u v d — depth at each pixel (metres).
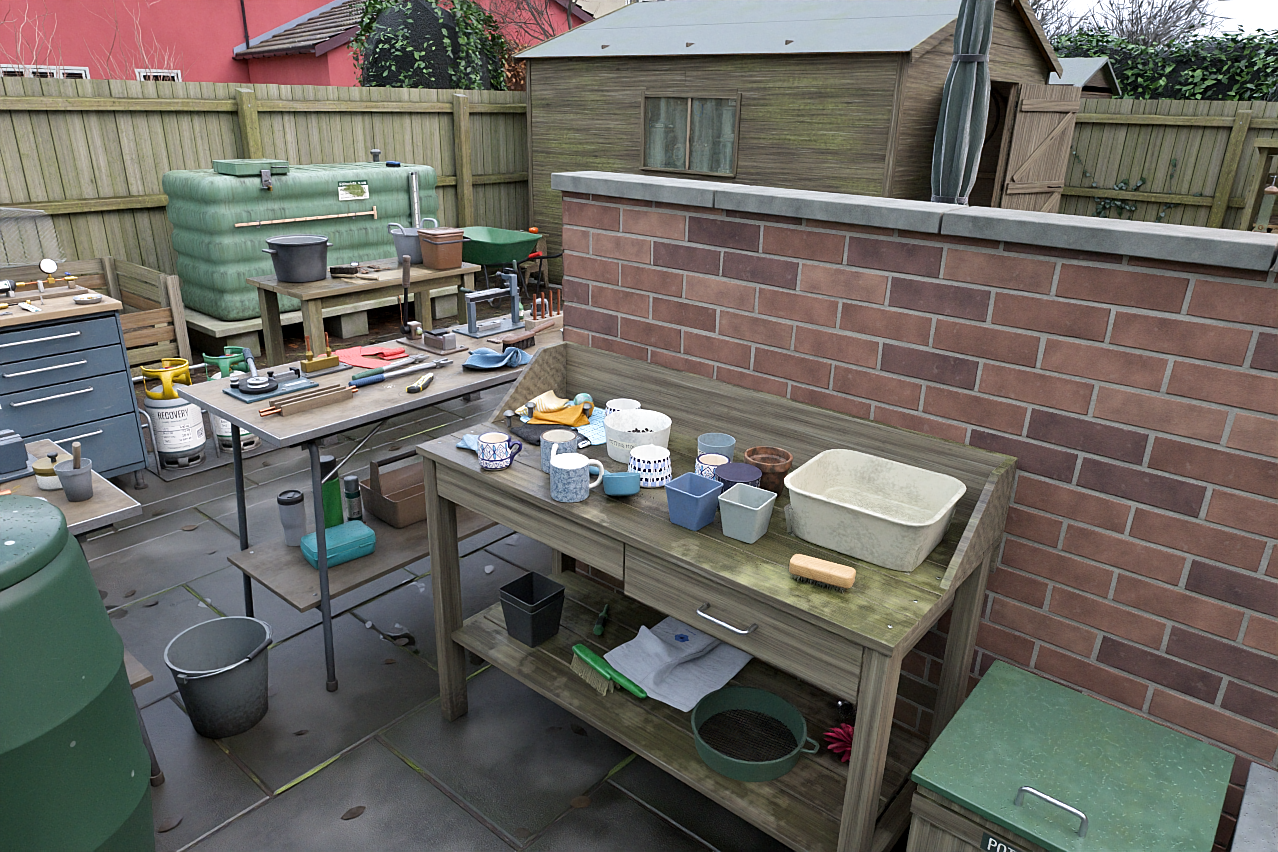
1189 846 1.374
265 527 3.563
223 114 6.286
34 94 5.390
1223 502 1.582
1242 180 7.597
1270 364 1.480
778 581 1.608
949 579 1.603
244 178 5.533
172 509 3.697
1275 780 1.514
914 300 1.859
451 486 2.170
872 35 5.952
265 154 6.596
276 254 4.249
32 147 5.449
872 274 1.906
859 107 5.895
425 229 4.729
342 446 4.395
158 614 2.959
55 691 1.279
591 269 2.450
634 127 7.169
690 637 2.385
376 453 4.321
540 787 2.256
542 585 2.400
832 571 1.569
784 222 2.013
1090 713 1.671
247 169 5.524
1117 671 1.793
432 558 2.306
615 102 7.227
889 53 5.668
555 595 2.317
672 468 2.090
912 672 2.116
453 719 2.486
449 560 2.314
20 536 1.278
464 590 3.145
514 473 2.042
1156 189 8.031
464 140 7.801
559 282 8.230
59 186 5.613
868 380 1.981
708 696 2.063
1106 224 1.612
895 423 1.966
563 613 2.486
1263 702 1.628
